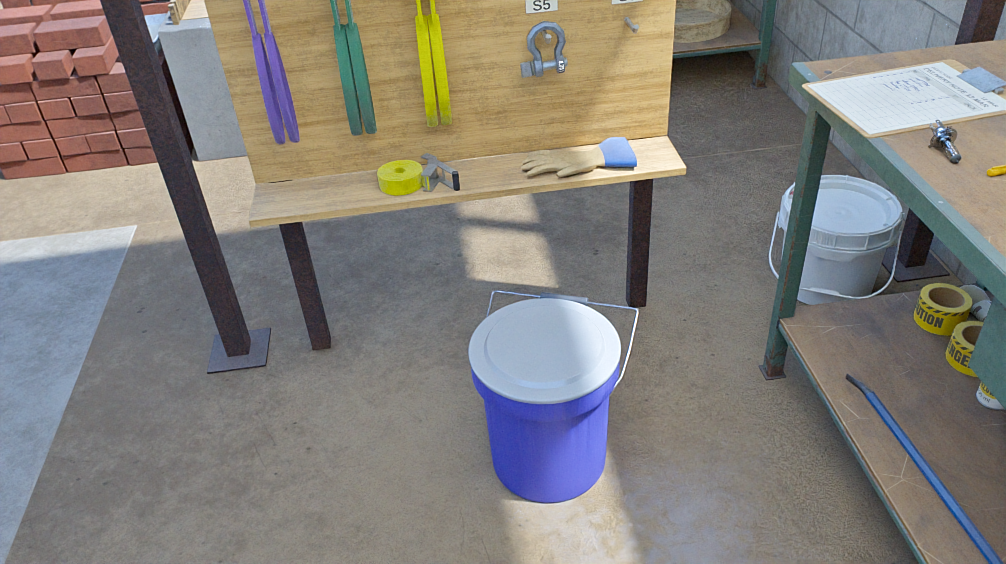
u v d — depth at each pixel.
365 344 2.345
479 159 2.017
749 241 2.615
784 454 1.947
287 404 2.178
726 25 3.408
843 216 2.273
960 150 1.393
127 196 3.076
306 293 2.215
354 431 2.088
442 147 1.993
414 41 1.829
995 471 1.630
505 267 2.588
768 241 2.608
